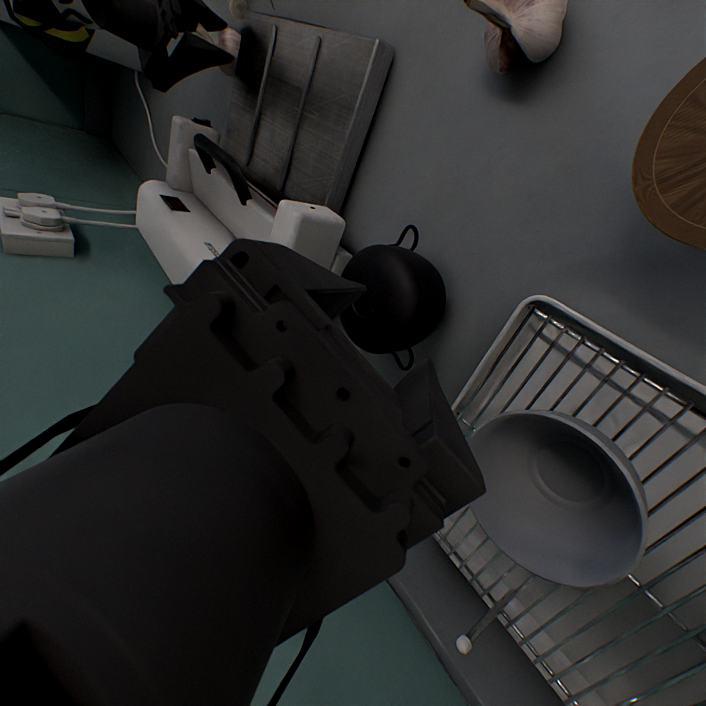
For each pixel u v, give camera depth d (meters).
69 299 0.548
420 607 0.343
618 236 0.266
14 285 0.534
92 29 0.534
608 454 0.205
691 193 0.190
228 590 0.056
